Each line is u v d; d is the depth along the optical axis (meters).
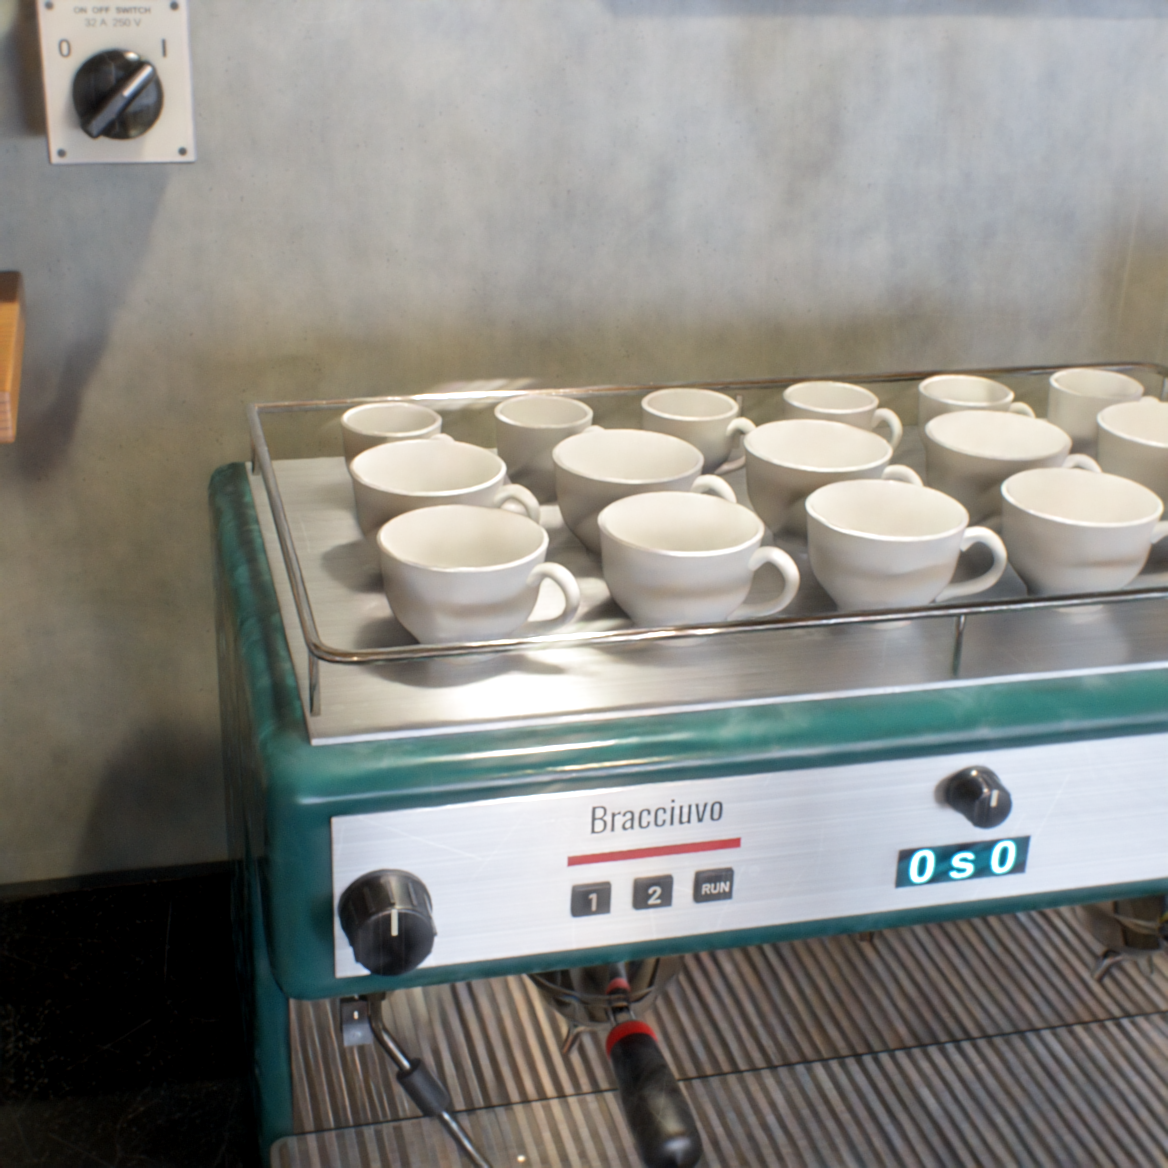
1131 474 1.121
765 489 1.067
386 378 1.313
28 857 1.400
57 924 1.405
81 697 1.356
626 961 0.972
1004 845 0.952
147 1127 1.300
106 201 1.215
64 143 1.097
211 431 1.297
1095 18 1.334
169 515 1.315
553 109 1.263
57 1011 1.417
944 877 0.951
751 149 1.310
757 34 1.277
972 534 0.979
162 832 1.419
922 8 1.298
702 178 1.310
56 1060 1.364
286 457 1.319
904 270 1.379
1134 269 1.427
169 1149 1.281
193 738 1.393
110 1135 1.292
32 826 1.390
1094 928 1.096
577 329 1.334
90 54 1.080
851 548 0.962
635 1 1.247
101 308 1.243
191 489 1.311
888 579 0.963
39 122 1.184
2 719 1.348
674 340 1.356
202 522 1.323
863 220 1.354
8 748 1.359
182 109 1.105
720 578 0.936
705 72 1.279
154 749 1.389
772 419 1.403
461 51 1.232
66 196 1.207
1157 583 1.009
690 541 1.007
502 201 1.281
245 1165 1.268
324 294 1.277
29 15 1.156
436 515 0.970
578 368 1.346
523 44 1.240
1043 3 1.319
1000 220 1.381
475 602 0.906
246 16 1.189
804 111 1.308
